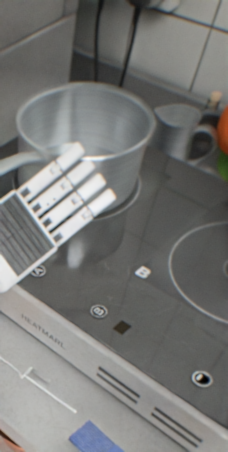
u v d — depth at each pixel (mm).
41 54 832
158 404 532
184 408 505
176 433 541
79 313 572
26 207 513
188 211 672
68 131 744
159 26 871
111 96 691
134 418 587
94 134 742
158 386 518
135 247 634
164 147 806
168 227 655
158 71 914
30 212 517
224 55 826
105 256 626
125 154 601
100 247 636
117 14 911
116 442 569
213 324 559
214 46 829
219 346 542
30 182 522
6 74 801
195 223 658
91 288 595
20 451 1235
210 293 586
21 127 676
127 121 696
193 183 706
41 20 791
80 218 534
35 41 806
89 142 754
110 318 567
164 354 536
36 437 574
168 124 778
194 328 557
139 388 539
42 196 526
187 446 543
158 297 584
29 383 617
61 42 850
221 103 870
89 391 609
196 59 858
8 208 505
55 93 693
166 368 526
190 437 528
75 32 988
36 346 651
